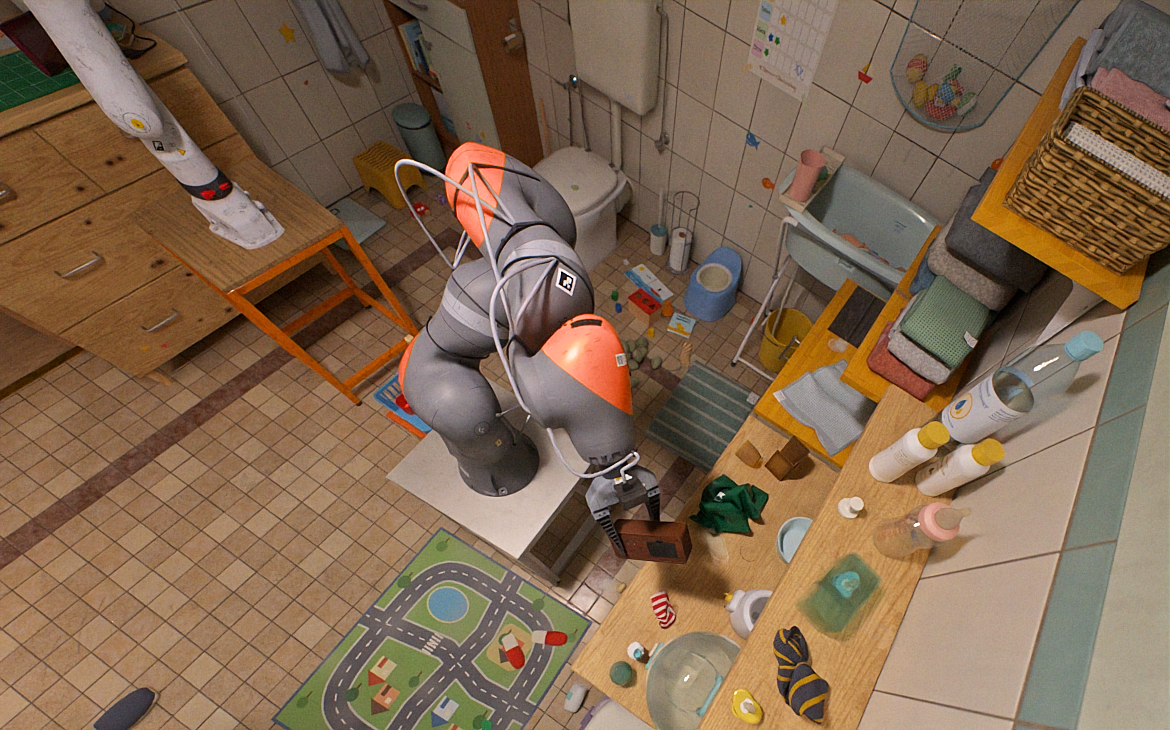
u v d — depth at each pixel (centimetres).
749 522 112.9
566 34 192.0
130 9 144.5
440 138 252.1
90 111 126.2
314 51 187.9
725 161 197.1
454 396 82.8
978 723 40.2
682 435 213.0
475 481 114.8
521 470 117.8
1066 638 37.4
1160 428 42.0
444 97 219.7
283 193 142.3
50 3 88.2
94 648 148.4
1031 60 124.0
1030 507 52.2
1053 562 43.9
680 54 173.3
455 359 84.4
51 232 132.5
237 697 150.1
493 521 118.2
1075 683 34.3
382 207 231.5
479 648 166.9
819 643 58.8
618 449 59.5
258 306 200.8
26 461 164.2
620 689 94.5
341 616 163.5
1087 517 43.5
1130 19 61.4
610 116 211.3
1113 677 32.1
